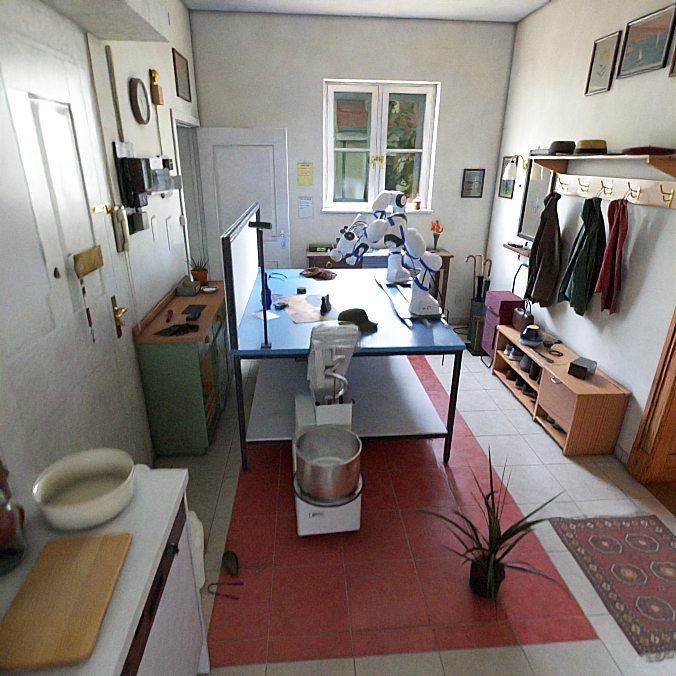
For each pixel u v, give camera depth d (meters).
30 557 1.039
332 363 2.323
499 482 2.664
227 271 2.270
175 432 2.779
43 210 1.604
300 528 2.171
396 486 2.620
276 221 4.436
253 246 3.734
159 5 2.025
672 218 2.439
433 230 4.673
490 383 3.851
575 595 1.975
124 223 2.285
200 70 4.089
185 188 4.328
